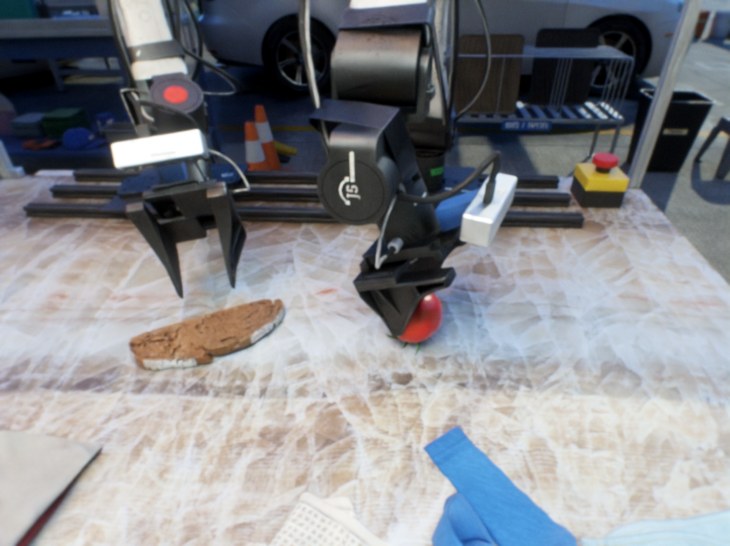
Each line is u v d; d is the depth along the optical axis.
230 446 0.427
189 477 0.402
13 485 0.383
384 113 0.350
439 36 0.578
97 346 0.535
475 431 0.437
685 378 0.485
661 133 2.834
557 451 0.418
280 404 0.465
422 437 0.432
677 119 2.774
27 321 0.572
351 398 0.470
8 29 2.392
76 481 0.399
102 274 0.652
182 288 0.565
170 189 0.508
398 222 0.423
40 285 0.633
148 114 0.581
